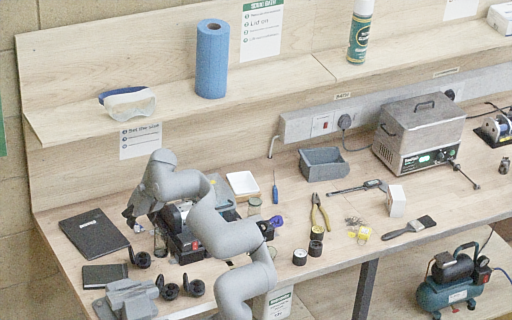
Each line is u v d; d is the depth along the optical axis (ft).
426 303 12.775
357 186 11.607
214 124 11.262
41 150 10.369
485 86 12.797
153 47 10.231
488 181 11.924
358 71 11.079
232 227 8.343
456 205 11.527
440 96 11.946
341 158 11.858
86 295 9.963
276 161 11.884
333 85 11.756
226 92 10.551
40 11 9.462
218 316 8.618
